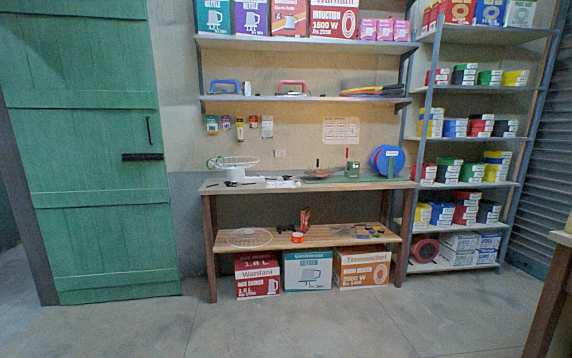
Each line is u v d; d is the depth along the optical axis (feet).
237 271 6.042
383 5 5.983
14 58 4.655
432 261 7.320
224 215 6.863
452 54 6.473
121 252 5.902
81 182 5.378
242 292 6.215
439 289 6.651
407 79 6.422
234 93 5.555
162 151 5.466
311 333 5.259
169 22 5.558
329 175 5.909
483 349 4.880
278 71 6.083
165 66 5.770
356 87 6.400
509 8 5.483
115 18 4.716
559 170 6.532
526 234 7.382
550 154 6.725
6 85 4.742
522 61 6.641
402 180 6.116
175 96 5.956
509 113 6.980
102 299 6.130
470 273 7.360
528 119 7.315
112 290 6.109
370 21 5.391
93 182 5.414
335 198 7.125
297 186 5.637
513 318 5.656
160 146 5.433
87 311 5.887
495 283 6.898
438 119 6.066
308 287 6.553
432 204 6.938
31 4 4.458
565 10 6.251
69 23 4.646
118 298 6.186
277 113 6.334
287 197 6.945
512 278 7.119
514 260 7.551
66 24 4.643
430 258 7.127
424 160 7.148
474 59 6.574
